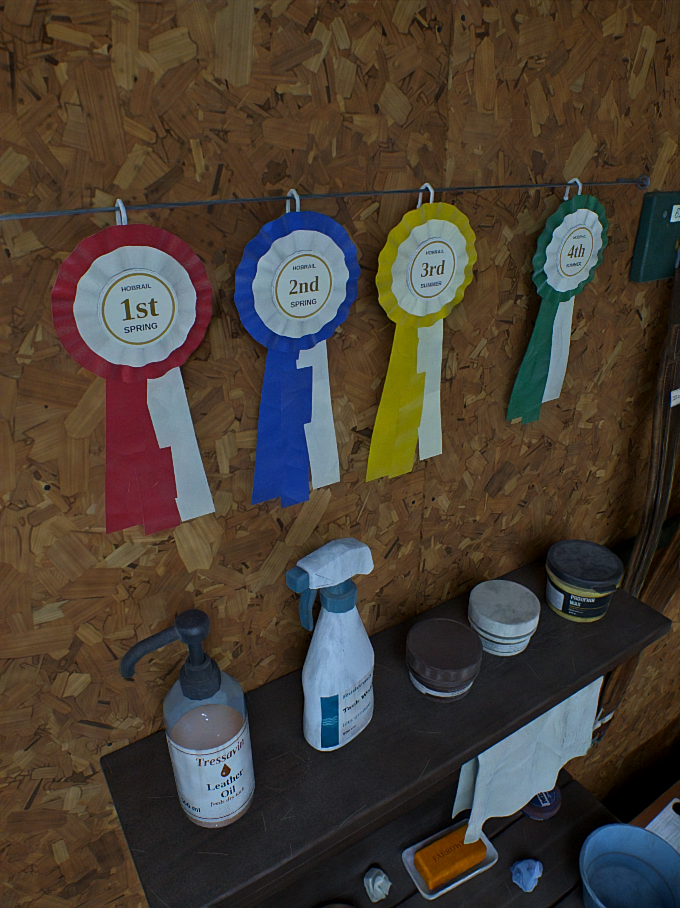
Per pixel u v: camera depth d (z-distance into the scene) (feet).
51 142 1.372
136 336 1.486
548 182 2.208
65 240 1.465
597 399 2.881
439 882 2.915
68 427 1.639
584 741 2.879
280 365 1.784
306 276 1.657
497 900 2.898
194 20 1.427
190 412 1.812
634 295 2.733
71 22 1.303
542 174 2.179
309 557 1.825
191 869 1.767
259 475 1.916
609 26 2.085
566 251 2.155
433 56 1.785
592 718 2.817
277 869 1.784
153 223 1.557
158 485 1.747
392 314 1.908
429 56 1.778
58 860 2.201
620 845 2.971
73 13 1.298
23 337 1.497
